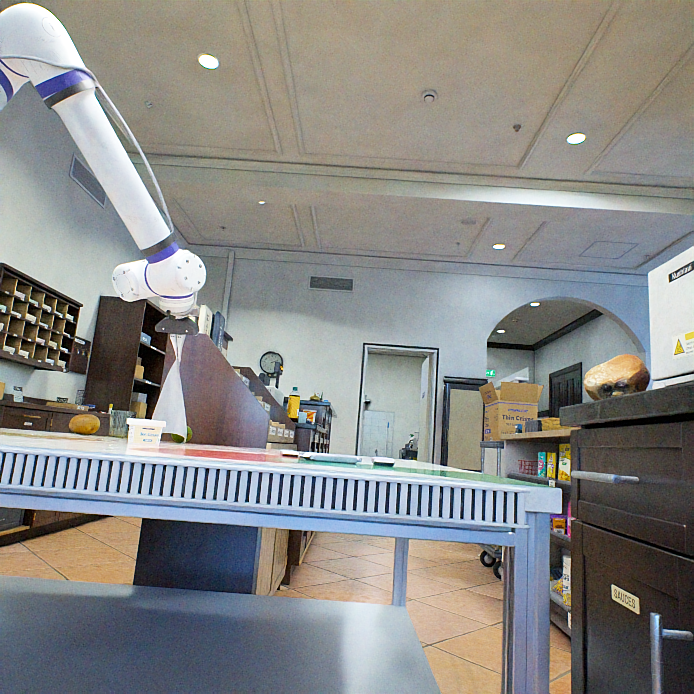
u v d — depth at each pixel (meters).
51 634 1.308
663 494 0.663
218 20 3.156
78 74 1.103
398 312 6.772
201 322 2.135
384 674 1.227
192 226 6.268
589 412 0.837
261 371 6.651
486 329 6.716
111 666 1.158
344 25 3.119
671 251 5.952
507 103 3.691
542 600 0.630
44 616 1.426
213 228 6.320
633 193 4.649
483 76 3.448
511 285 6.820
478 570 3.537
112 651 1.236
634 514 0.720
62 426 3.616
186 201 5.644
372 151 4.418
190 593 1.734
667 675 0.628
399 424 10.660
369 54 3.333
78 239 4.444
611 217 4.783
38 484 0.606
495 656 2.025
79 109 1.127
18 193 3.651
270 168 4.734
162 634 1.364
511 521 0.607
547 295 6.789
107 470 0.611
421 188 4.696
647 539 0.684
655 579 0.660
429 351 6.668
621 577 0.749
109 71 3.682
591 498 0.861
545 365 10.205
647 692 0.666
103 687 1.061
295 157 4.605
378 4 2.953
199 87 3.777
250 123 4.160
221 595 1.739
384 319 6.757
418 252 6.571
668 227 4.891
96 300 4.815
